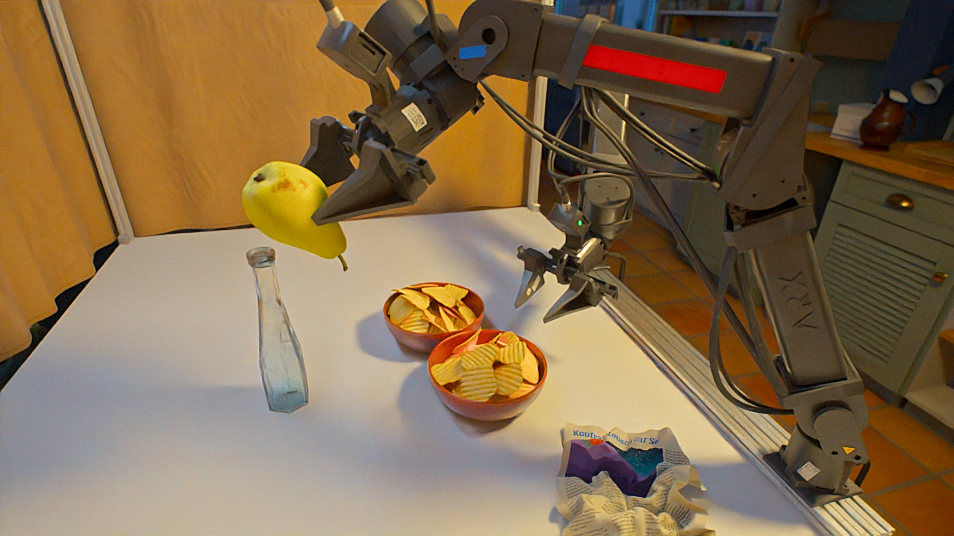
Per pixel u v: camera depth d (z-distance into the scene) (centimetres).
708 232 278.9
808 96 37.6
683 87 41.0
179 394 69.0
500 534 51.9
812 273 44.7
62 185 90.9
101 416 64.9
